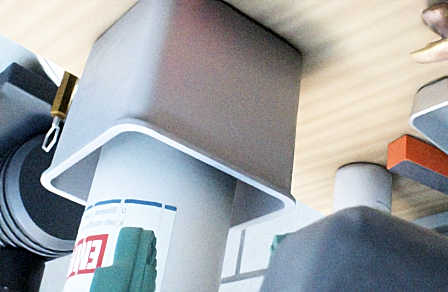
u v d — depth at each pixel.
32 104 0.858
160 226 0.411
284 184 0.456
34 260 0.853
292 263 0.055
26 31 0.552
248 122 0.455
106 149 0.460
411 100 0.554
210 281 0.421
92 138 0.424
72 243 0.844
